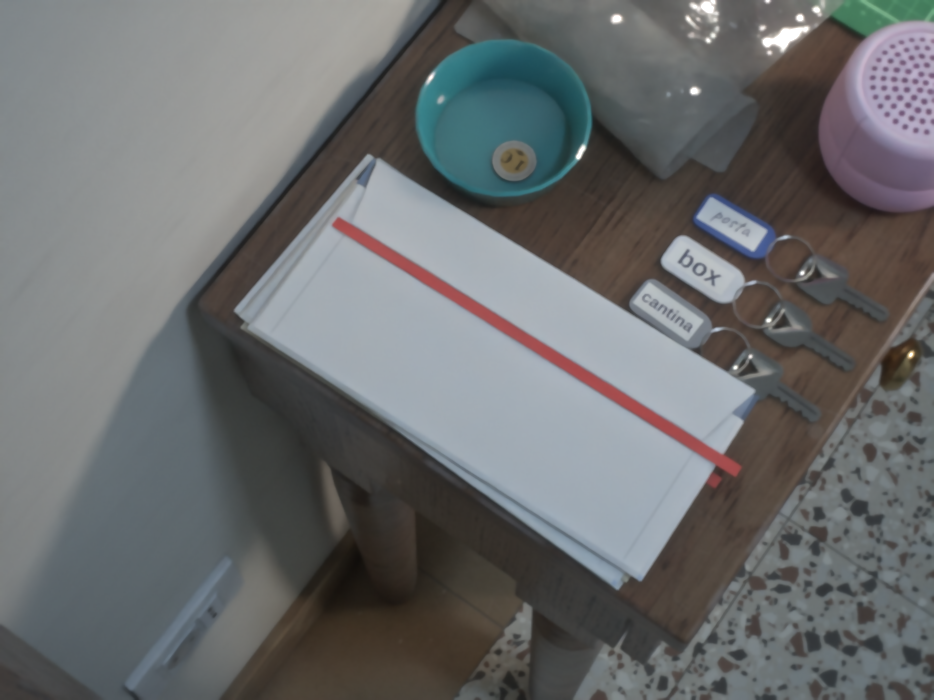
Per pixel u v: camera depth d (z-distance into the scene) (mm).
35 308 751
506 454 839
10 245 697
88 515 962
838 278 884
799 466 853
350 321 863
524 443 841
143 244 811
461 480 852
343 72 902
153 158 765
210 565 1242
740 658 1618
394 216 880
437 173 908
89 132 699
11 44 610
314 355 857
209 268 901
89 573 1021
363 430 880
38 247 720
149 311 865
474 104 916
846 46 932
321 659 1620
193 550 1182
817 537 1658
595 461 837
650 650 951
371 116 919
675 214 899
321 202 903
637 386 848
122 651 1177
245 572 1342
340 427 971
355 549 1598
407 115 919
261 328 862
